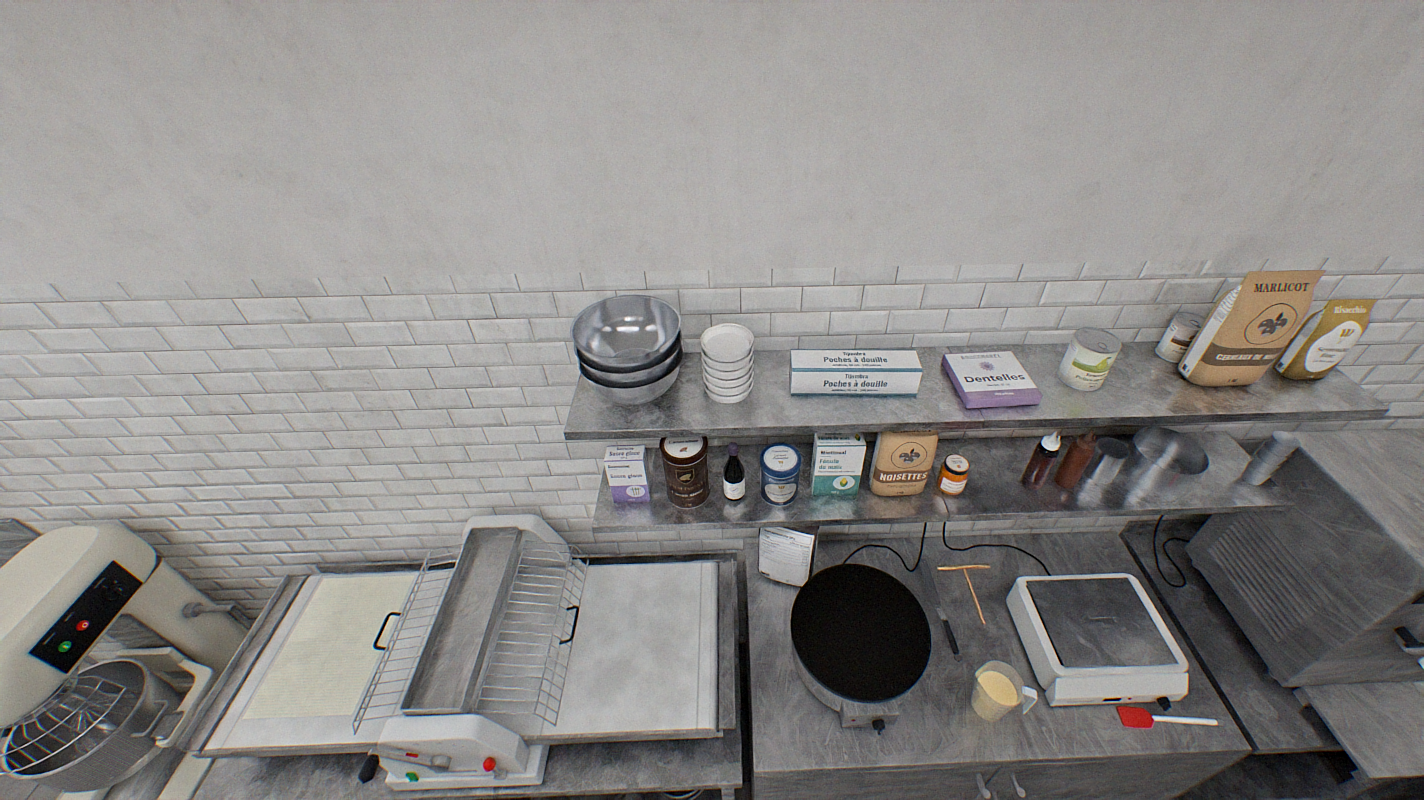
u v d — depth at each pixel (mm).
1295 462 1592
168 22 993
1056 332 1502
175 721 1797
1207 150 1205
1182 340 1415
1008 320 1471
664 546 2064
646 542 2043
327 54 1033
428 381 1531
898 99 1118
